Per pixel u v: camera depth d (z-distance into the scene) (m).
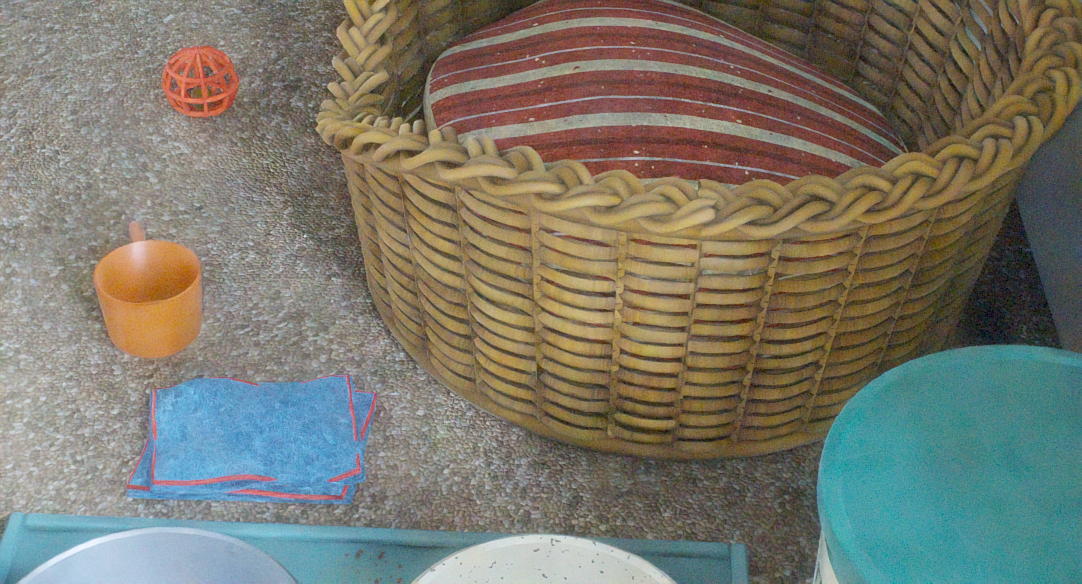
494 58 0.928
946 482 0.578
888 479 0.578
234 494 0.763
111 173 0.948
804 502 0.774
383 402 0.815
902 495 0.573
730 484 0.782
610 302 0.720
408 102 0.979
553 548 0.690
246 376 0.826
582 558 0.690
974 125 0.720
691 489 0.778
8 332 0.845
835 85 0.970
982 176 0.700
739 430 0.782
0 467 0.775
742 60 0.930
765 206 0.674
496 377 0.797
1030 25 0.790
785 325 0.739
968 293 0.835
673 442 0.783
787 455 0.797
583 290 0.729
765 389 0.760
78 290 0.871
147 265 0.852
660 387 0.752
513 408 0.795
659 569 0.679
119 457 0.782
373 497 0.768
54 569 0.672
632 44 0.917
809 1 1.115
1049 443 0.594
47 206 0.924
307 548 0.740
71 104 0.999
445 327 0.801
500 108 0.884
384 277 0.834
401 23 0.940
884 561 0.550
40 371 0.824
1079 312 0.835
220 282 0.879
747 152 0.850
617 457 0.792
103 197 0.931
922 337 0.793
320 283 0.882
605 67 0.897
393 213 0.769
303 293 0.875
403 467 0.783
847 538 0.555
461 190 0.715
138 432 0.795
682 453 0.786
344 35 0.890
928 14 0.942
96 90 1.011
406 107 0.967
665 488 0.778
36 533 0.741
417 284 0.789
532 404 0.791
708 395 0.754
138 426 0.798
